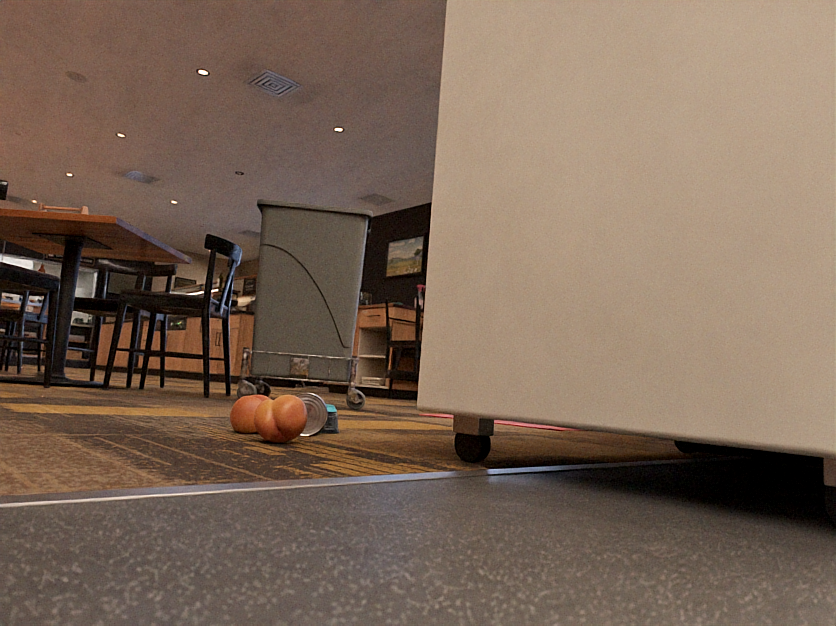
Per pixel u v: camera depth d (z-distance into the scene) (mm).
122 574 328
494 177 941
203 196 10059
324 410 1232
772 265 636
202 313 2770
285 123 6935
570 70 863
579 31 861
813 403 592
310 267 2637
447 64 1059
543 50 905
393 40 5109
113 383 3803
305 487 635
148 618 273
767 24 674
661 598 357
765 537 558
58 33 5396
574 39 866
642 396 719
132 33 5305
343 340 2627
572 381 791
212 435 1093
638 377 726
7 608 272
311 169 8381
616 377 747
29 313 4483
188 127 7258
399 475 760
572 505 650
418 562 393
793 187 632
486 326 911
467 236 966
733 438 640
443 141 1039
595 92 827
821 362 592
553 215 850
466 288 952
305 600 310
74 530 407
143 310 3035
